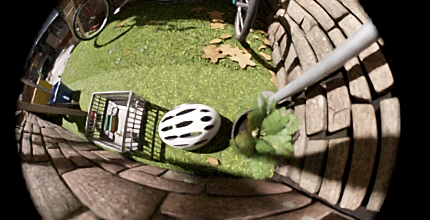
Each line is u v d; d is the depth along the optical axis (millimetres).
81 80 565
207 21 610
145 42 586
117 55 572
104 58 584
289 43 370
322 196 160
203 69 543
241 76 538
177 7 660
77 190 92
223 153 486
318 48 201
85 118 510
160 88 529
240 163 479
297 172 312
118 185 207
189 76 538
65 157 170
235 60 538
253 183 390
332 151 175
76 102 532
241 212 201
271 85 532
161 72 543
